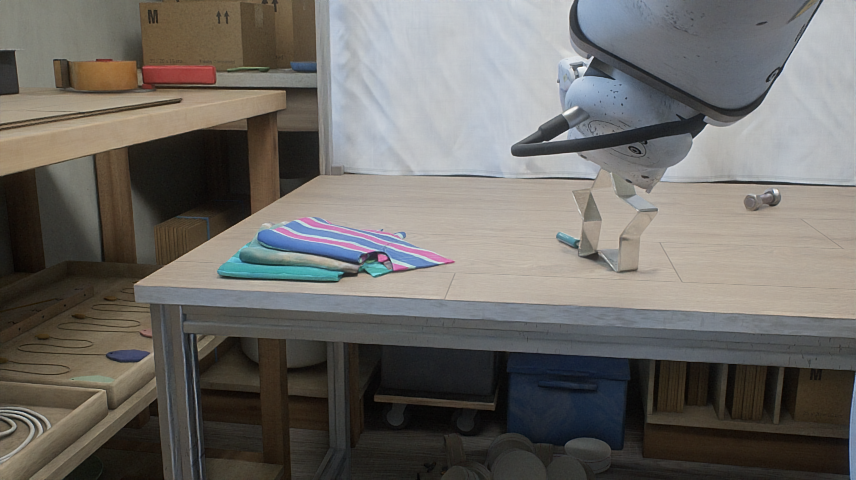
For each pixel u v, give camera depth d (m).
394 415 2.061
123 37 2.061
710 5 0.269
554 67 1.385
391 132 1.436
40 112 0.954
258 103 1.382
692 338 0.737
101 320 1.353
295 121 1.832
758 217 1.106
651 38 0.345
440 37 1.401
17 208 1.625
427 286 0.793
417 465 1.908
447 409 2.198
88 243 1.946
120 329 1.311
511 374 1.975
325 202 1.205
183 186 2.419
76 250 1.899
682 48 0.336
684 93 0.381
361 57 1.432
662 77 0.380
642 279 0.817
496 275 0.830
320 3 1.384
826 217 1.107
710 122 0.406
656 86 0.395
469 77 1.420
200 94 1.394
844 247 0.946
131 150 2.121
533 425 1.995
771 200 1.169
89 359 1.187
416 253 0.884
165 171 2.306
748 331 0.718
